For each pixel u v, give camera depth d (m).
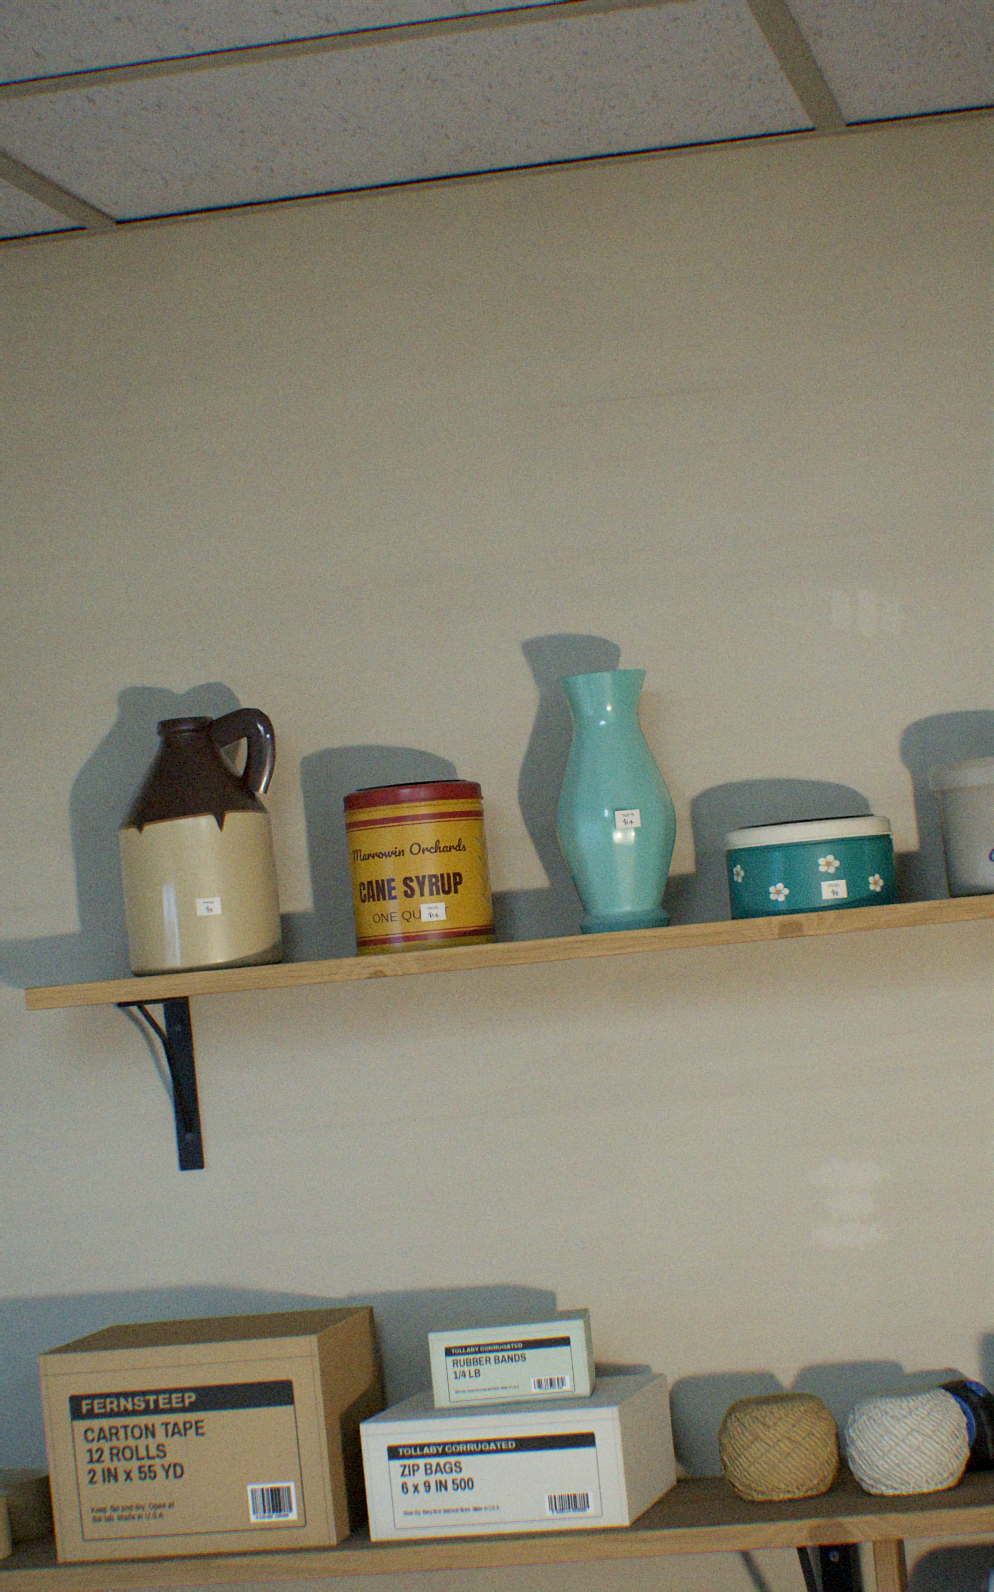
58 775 3.153
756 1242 3.034
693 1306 3.042
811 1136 3.028
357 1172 3.097
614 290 3.074
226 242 3.137
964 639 3.015
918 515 3.024
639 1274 3.051
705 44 2.717
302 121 2.843
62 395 3.160
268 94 2.745
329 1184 3.101
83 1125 3.142
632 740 2.962
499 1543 2.794
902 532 3.026
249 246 3.133
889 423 3.030
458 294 3.099
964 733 3.013
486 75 2.752
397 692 3.100
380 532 3.106
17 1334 3.148
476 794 2.994
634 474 3.068
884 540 3.028
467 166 3.061
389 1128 3.093
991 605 3.011
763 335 3.051
